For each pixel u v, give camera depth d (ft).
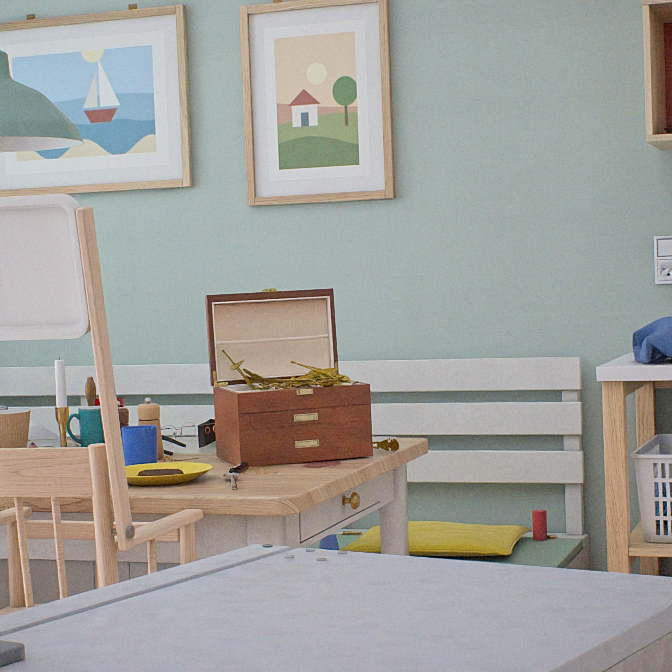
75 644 3.516
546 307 12.411
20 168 13.834
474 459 12.466
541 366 12.250
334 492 9.056
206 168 13.298
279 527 8.627
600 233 12.241
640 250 12.147
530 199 12.407
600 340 12.285
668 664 3.677
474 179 12.546
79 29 13.575
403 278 12.783
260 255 13.180
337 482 9.113
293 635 3.523
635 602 3.732
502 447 12.588
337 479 9.121
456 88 12.554
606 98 12.170
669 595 3.796
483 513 12.668
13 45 13.792
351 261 12.920
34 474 7.502
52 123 10.192
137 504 8.685
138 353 13.599
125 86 13.459
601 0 12.143
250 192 13.102
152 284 13.520
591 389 12.329
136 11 13.354
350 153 12.831
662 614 3.647
